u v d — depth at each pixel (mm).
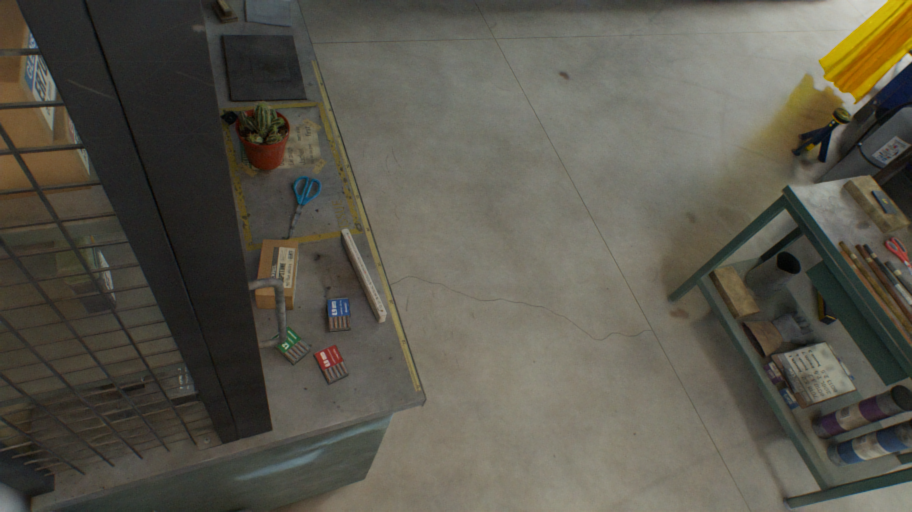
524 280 2506
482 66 3234
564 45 3543
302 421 1072
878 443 1931
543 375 2279
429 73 3090
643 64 3644
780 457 2343
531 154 2946
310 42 1639
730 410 2406
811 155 3559
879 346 1828
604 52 3609
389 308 1243
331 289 1234
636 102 3409
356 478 1757
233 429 966
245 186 1321
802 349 2317
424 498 1921
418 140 2803
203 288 569
